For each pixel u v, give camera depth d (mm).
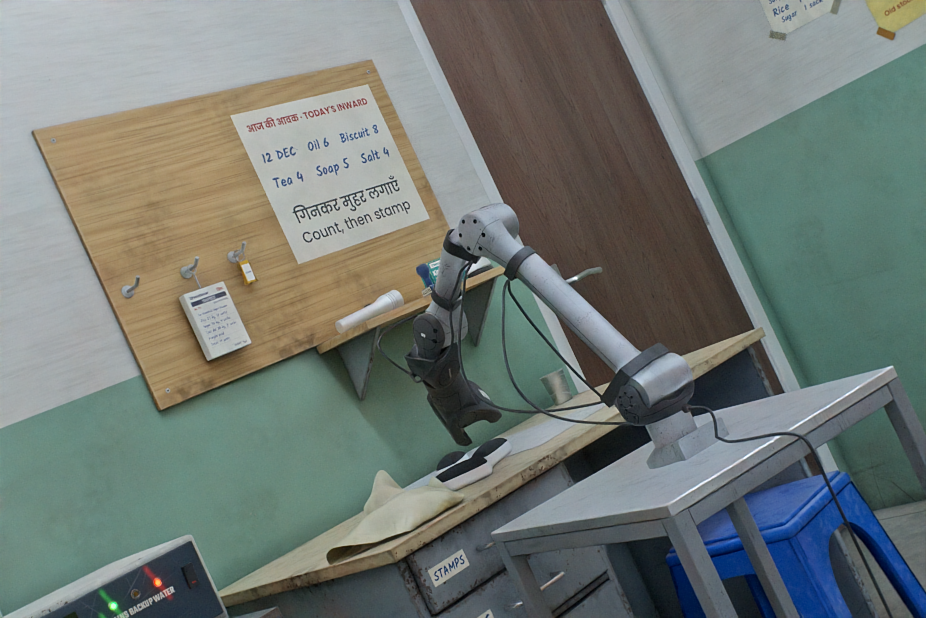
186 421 2424
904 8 3256
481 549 1969
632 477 1728
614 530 1551
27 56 2452
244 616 1999
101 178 2458
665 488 1543
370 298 2794
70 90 2489
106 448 2303
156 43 2656
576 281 3202
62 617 1816
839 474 2418
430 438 2794
